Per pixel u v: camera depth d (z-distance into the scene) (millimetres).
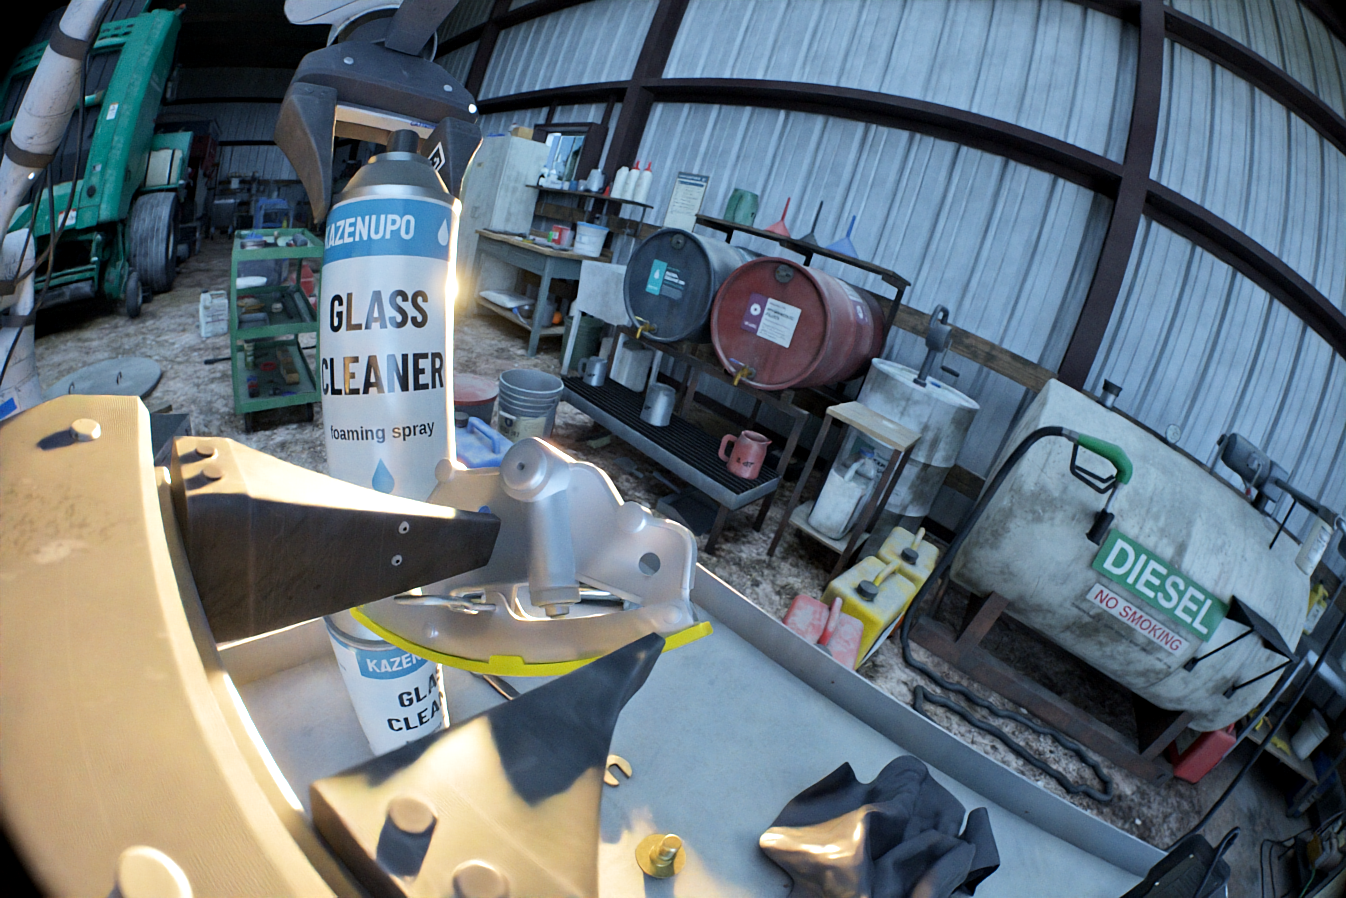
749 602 475
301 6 118
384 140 202
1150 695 1189
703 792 316
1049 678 1727
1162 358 1763
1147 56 1149
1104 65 1456
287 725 235
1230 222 1271
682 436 2202
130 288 1939
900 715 389
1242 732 1019
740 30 2810
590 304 3115
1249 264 1252
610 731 58
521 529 119
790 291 1923
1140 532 1142
